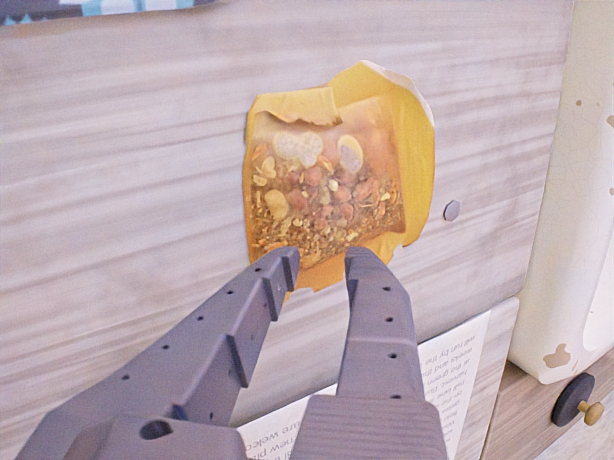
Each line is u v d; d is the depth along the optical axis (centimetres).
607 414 40.5
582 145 19.4
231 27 10.9
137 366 8.7
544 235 22.3
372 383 7.8
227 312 10.0
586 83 18.5
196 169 11.8
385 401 6.3
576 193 20.3
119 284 11.8
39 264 10.5
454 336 20.0
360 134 13.4
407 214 16.4
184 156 11.5
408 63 14.1
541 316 23.5
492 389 26.0
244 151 12.3
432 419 5.8
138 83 10.3
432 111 15.4
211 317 9.9
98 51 9.6
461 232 18.7
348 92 13.2
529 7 16.1
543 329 23.6
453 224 18.2
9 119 9.1
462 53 15.1
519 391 28.5
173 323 13.1
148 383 8.2
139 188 11.2
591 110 18.7
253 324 10.5
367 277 10.6
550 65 17.9
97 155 10.4
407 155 15.3
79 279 11.2
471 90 16.0
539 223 22.4
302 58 12.2
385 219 15.2
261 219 13.1
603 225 20.3
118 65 9.9
